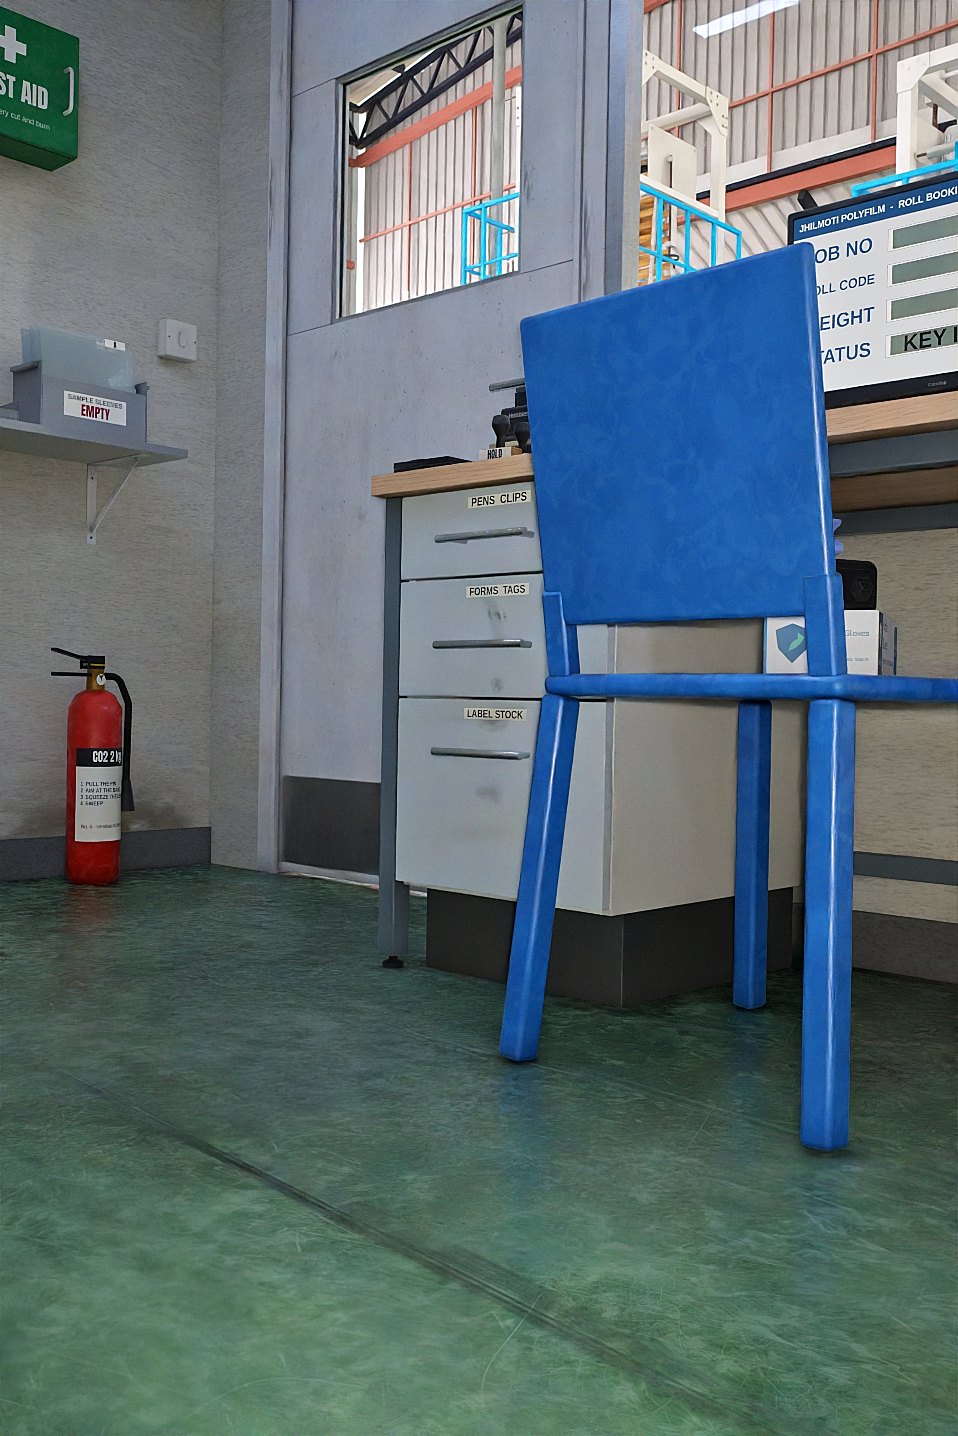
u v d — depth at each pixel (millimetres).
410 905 2756
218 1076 1494
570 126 2617
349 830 3043
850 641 1453
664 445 1411
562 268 2630
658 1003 1898
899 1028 1777
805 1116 1279
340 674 3068
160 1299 941
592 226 2564
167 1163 1214
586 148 2575
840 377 2001
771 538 1333
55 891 2857
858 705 2194
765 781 1834
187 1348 871
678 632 1923
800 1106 1423
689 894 1957
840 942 1281
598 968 1891
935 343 1901
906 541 2139
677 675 1445
